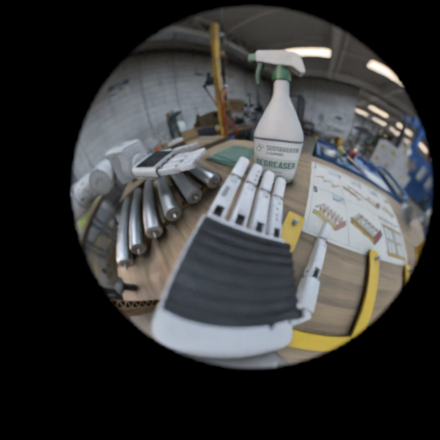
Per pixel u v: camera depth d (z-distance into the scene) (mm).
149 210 110
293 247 102
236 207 80
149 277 52
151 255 82
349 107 2339
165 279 62
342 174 244
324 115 3710
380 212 107
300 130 132
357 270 53
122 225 71
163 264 79
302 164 288
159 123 1425
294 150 151
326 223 100
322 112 3669
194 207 172
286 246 60
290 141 140
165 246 103
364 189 181
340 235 108
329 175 239
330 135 4229
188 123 2165
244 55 1666
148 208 112
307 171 255
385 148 740
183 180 169
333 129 3867
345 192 181
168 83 927
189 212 162
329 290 51
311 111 4064
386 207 107
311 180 222
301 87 3316
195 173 201
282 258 52
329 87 2334
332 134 4099
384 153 804
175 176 187
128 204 122
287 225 128
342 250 88
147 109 933
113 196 758
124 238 58
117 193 877
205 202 182
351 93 1704
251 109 2725
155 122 1314
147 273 55
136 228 81
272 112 123
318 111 3788
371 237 79
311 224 135
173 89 1158
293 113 116
